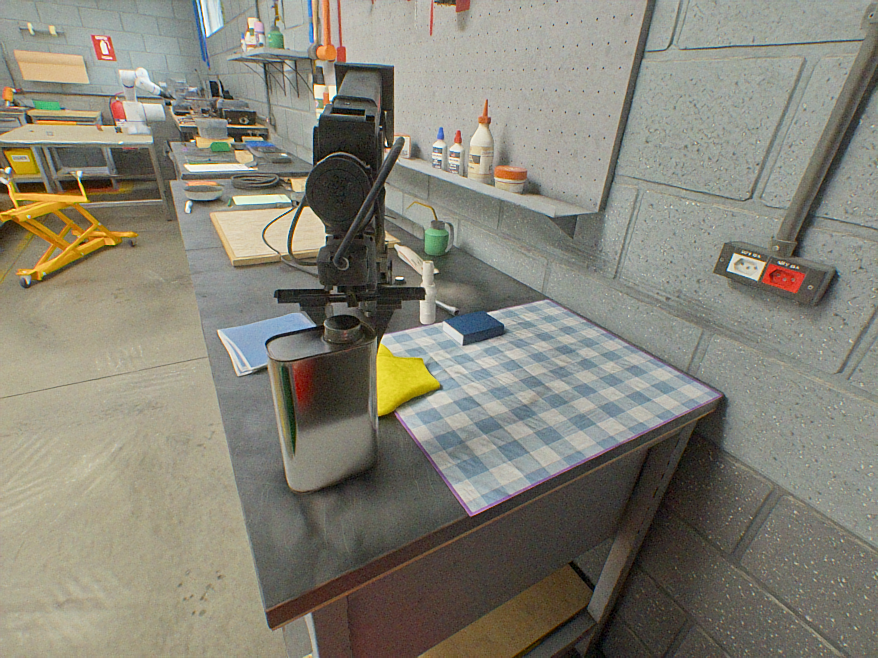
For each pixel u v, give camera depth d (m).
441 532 0.477
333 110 0.486
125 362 2.226
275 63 2.832
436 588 0.646
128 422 1.841
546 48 0.893
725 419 0.751
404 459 0.558
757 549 0.750
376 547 0.448
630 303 0.869
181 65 5.793
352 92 0.545
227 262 1.133
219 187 1.749
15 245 3.605
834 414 0.614
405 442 0.585
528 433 0.614
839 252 0.573
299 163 2.561
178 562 1.320
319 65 2.129
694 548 0.858
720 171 0.677
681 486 0.855
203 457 1.695
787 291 0.599
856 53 0.524
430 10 1.212
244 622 1.184
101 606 1.198
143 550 1.347
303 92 2.442
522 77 0.966
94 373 2.128
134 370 2.170
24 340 2.350
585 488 0.757
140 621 1.171
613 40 0.763
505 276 1.165
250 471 0.526
